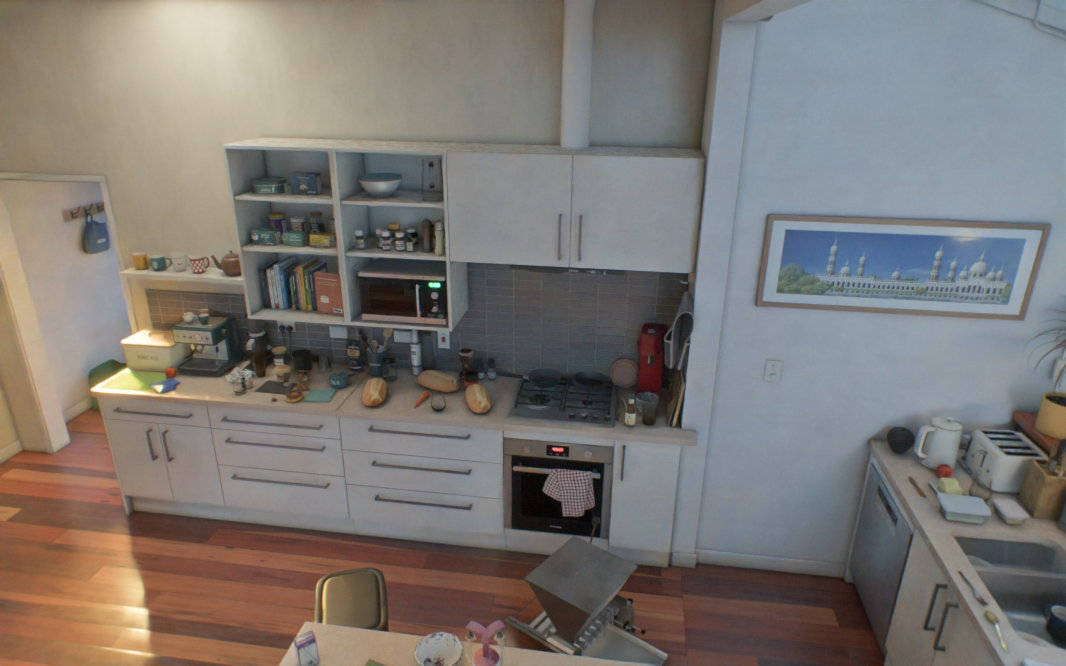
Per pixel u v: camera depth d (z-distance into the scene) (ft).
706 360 11.655
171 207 13.942
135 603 12.170
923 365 11.305
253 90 12.832
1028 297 10.610
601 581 10.564
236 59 12.672
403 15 11.969
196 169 13.566
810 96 10.116
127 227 14.254
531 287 13.391
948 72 9.746
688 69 11.609
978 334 10.994
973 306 10.804
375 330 14.232
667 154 11.247
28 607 12.055
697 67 11.578
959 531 9.633
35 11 12.907
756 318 11.434
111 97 13.292
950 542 9.329
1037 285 10.597
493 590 12.557
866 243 10.698
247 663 10.986
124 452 13.910
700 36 11.403
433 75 12.256
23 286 15.637
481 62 12.058
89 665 10.917
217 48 12.651
